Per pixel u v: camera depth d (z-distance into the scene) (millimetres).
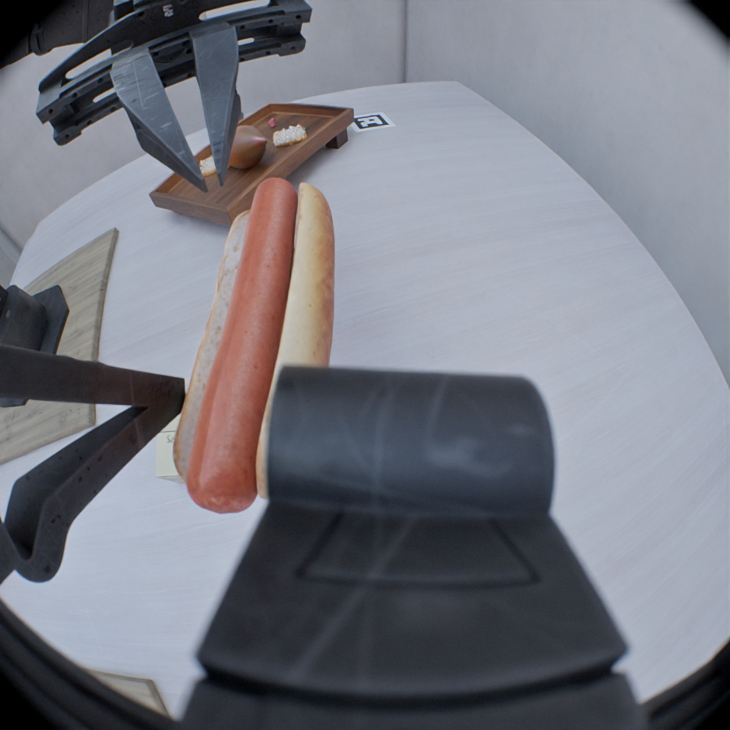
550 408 303
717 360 417
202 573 247
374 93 602
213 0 83
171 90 877
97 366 61
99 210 485
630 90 361
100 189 525
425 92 605
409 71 1113
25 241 1020
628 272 375
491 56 657
